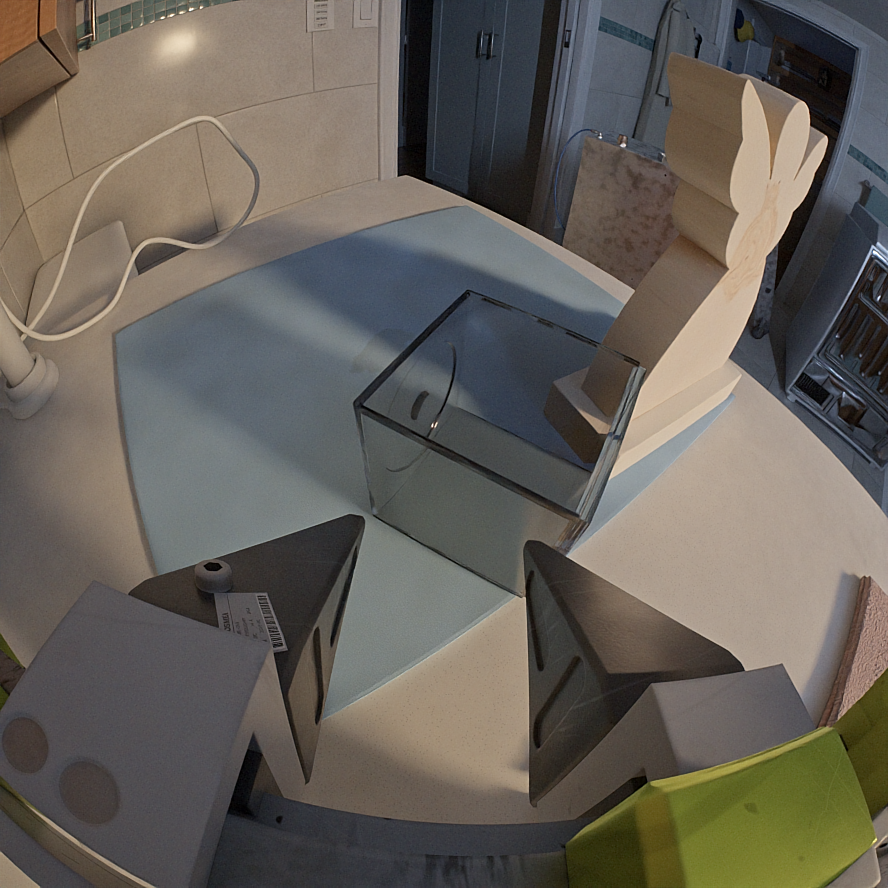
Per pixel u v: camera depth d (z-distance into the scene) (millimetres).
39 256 551
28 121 333
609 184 924
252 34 555
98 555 171
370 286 304
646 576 185
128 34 361
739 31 1312
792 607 169
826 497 214
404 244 345
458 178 2250
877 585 159
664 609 175
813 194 2284
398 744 138
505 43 1423
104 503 190
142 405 228
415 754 136
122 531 181
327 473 207
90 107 433
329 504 197
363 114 906
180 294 307
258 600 53
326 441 219
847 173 1230
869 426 1243
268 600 54
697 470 224
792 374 1480
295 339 266
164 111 572
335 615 75
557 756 52
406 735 141
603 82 1290
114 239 519
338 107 847
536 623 82
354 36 702
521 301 301
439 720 146
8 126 298
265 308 286
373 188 440
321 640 59
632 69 1306
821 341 1251
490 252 343
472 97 1793
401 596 173
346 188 1053
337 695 146
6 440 207
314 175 959
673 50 1145
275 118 768
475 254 339
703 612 172
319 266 321
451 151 2154
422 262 327
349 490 202
